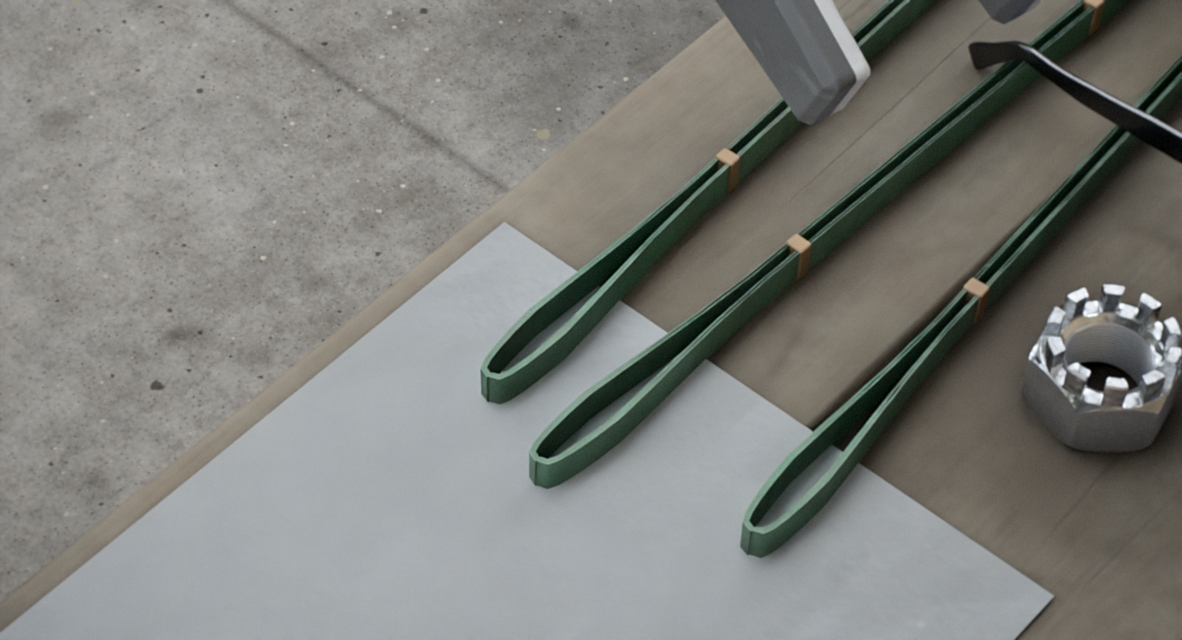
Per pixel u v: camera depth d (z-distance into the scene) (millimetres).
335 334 898
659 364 886
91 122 2129
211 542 840
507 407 877
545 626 822
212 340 1986
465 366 887
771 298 908
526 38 2198
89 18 2206
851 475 861
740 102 971
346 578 832
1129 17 1002
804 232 910
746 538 835
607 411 876
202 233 2054
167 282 2022
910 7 989
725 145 957
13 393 1951
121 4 2217
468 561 837
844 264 921
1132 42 994
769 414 876
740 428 872
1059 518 853
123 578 831
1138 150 958
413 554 838
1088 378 890
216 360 1974
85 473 1905
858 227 931
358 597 828
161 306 2007
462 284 911
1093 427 860
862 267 920
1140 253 926
